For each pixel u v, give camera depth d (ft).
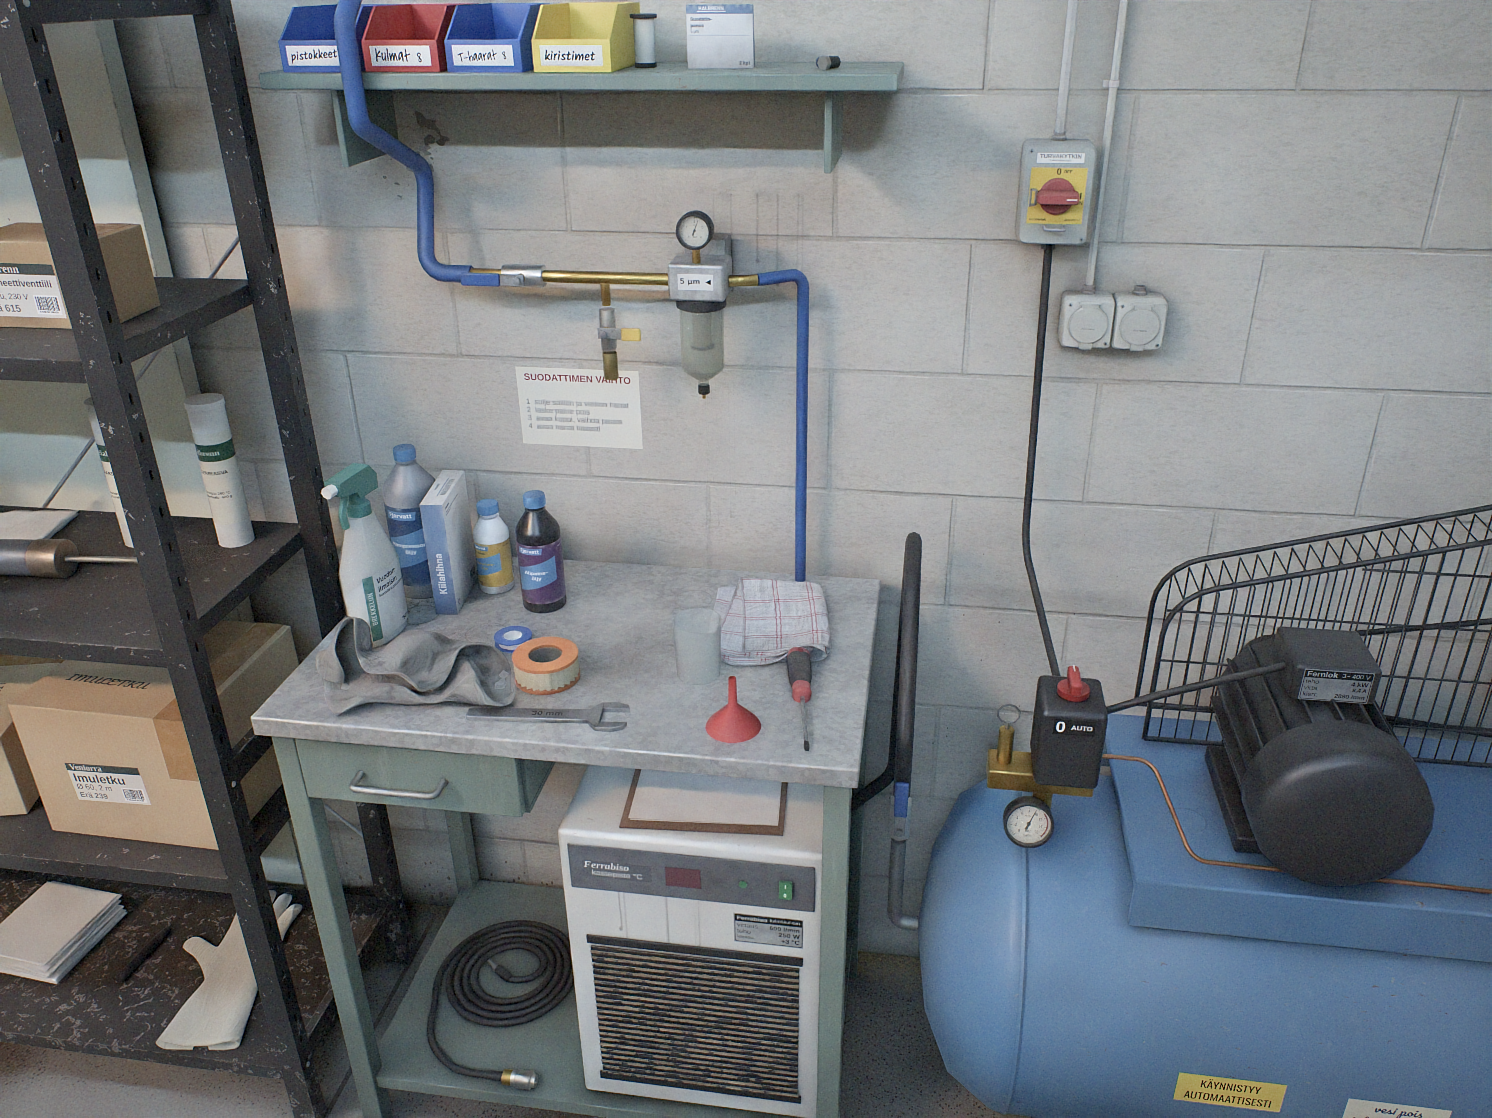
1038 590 5.657
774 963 5.448
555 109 5.456
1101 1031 4.844
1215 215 5.215
